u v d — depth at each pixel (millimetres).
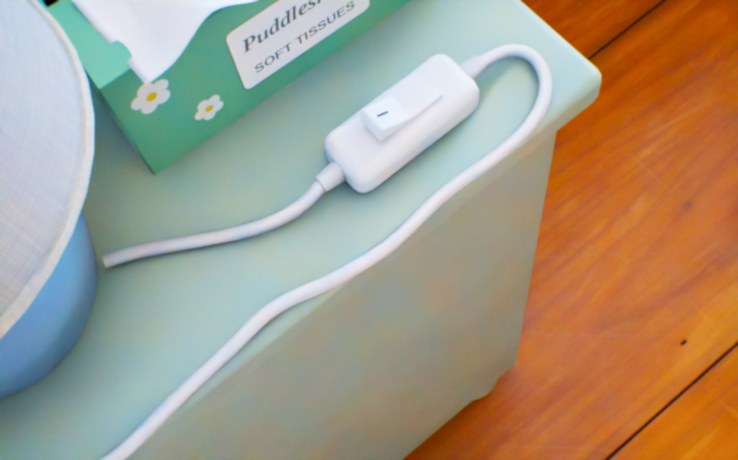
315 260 347
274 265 348
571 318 801
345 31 378
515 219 461
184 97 345
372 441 606
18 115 230
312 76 381
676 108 873
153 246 350
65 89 257
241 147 371
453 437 771
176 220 361
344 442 560
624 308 800
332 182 348
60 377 339
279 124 373
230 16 327
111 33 323
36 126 238
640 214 833
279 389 414
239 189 363
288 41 359
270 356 349
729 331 782
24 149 232
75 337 335
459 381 648
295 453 507
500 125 362
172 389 333
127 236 360
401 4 389
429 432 709
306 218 355
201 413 374
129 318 346
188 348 338
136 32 321
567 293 811
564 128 877
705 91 877
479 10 385
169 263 353
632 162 855
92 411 333
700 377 787
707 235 819
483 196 406
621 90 887
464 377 649
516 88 368
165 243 350
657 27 911
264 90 373
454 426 774
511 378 786
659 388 769
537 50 374
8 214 230
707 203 831
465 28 382
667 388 768
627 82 890
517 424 769
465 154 359
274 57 361
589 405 769
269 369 388
